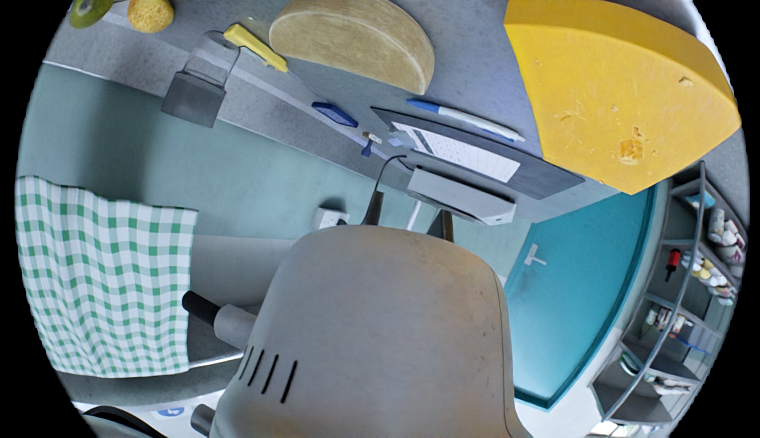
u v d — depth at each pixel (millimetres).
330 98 351
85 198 77
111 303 102
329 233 54
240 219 461
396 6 99
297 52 146
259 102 379
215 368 290
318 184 633
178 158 297
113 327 99
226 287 471
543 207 450
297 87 342
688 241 348
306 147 523
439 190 646
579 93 60
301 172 568
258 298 575
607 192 182
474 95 173
